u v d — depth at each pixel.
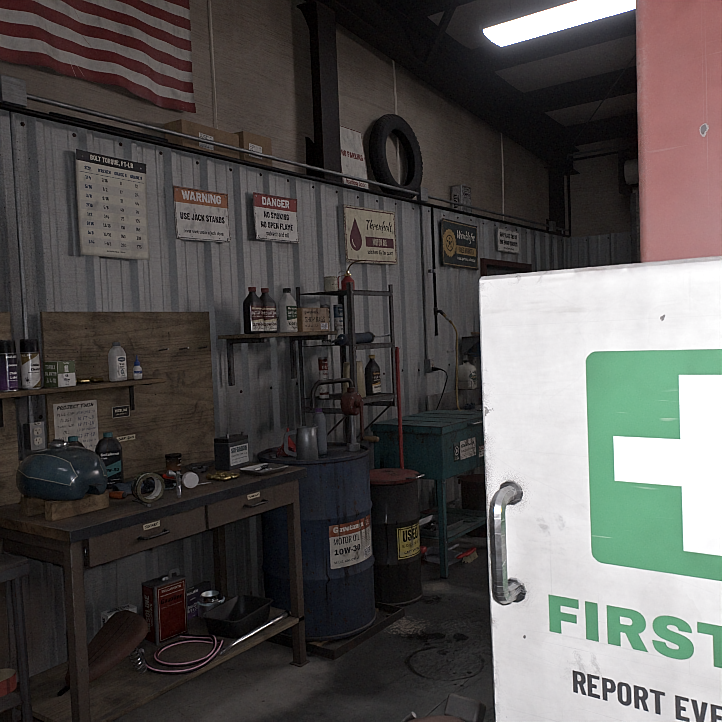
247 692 3.170
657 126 0.576
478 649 3.497
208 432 3.698
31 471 2.606
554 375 0.508
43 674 2.932
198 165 3.736
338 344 4.221
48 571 3.058
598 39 5.541
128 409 3.314
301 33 4.621
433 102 5.951
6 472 2.861
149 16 3.629
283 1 4.488
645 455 0.476
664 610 0.475
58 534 2.463
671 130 0.571
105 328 3.222
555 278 0.504
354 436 3.894
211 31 4.008
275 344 4.154
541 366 0.513
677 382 0.462
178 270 3.589
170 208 3.570
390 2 5.224
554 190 7.881
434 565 4.753
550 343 0.508
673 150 0.570
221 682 3.272
